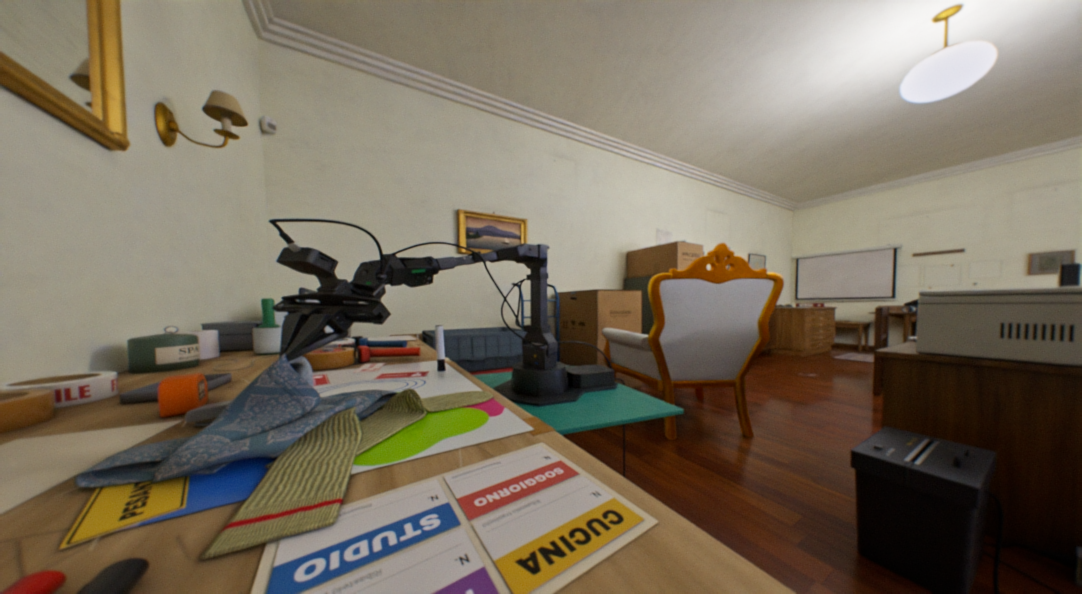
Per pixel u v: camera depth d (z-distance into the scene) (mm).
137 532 192
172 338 684
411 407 388
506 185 2520
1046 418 807
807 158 3420
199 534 190
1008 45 1927
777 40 1875
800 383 2580
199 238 1058
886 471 769
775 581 155
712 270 1462
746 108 2530
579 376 687
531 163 2630
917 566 737
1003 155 3362
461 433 334
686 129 2828
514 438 323
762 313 1527
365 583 154
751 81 2221
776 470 1248
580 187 2898
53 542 185
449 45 1891
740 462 1313
